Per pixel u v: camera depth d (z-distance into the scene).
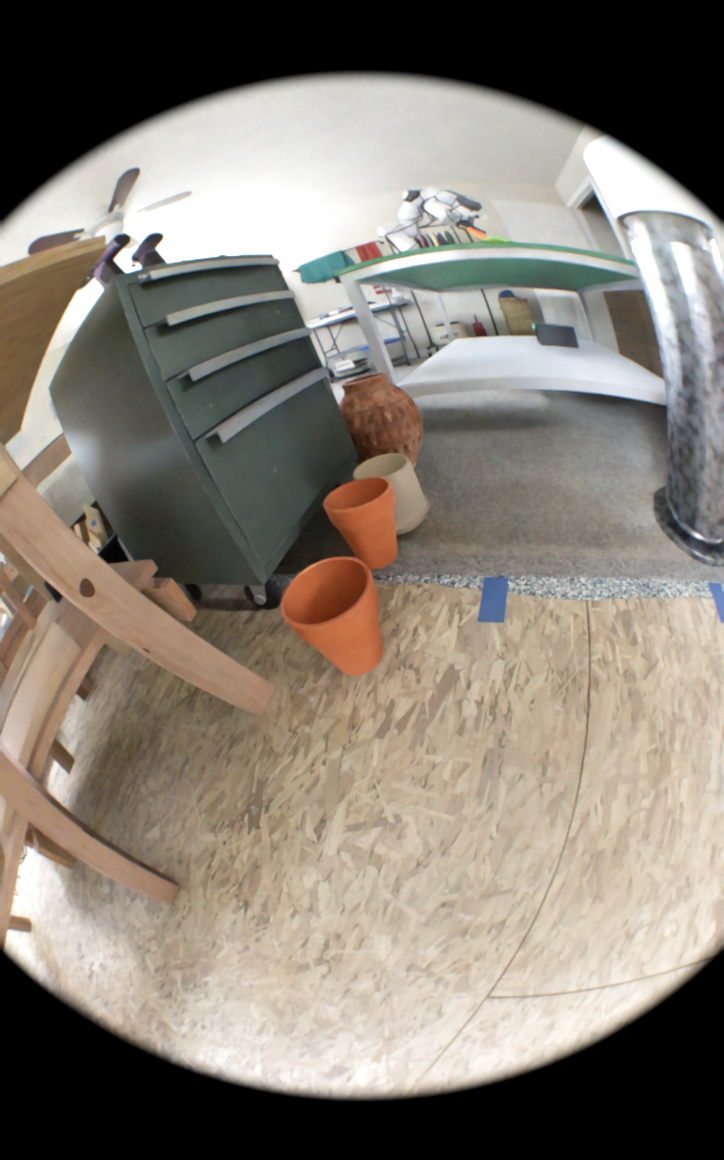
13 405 0.292
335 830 0.394
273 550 0.661
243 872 0.355
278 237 2.161
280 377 0.635
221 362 0.450
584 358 1.024
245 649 0.722
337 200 1.498
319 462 0.784
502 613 0.576
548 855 0.265
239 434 0.558
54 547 0.256
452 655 0.555
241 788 0.480
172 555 0.691
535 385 0.889
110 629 0.335
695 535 0.457
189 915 0.273
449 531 0.787
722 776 0.158
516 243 0.479
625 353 1.311
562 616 0.525
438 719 0.482
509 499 0.805
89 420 0.463
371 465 0.848
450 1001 0.103
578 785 0.330
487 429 1.158
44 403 1.762
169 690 0.702
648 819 0.216
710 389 0.215
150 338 0.337
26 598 0.674
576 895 0.191
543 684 0.456
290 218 1.751
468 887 0.274
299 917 0.283
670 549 0.503
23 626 0.628
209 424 0.493
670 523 0.521
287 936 0.253
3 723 0.266
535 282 1.339
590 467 0.800
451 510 0.844
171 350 0.384
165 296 0.322
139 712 0.676
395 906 0.279
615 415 1.020
